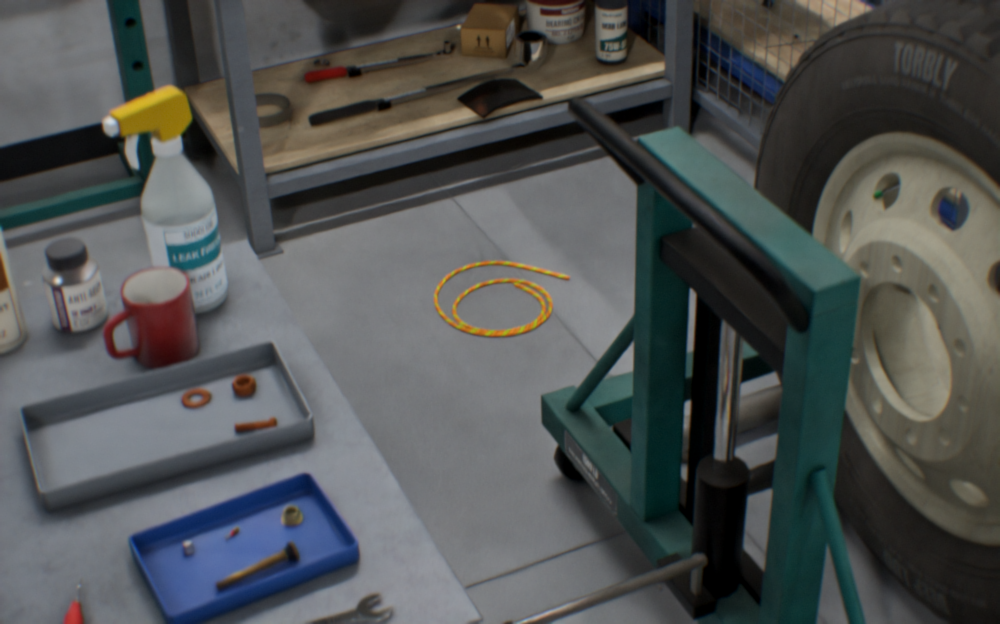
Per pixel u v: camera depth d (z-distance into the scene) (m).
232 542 1.538
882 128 2.293
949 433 2.258
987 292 2.132
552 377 3.184
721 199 2.015
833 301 1.856
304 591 1.481
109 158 4.049
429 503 2.879
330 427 1.688
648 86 3.867
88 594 1.487
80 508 1.593
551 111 3.775
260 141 3.460
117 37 3.516
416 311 3.402
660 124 4.076
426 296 3.450
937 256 2.188
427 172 3.913
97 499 1.603
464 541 2.790
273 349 1.779
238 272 1.954
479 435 3.039
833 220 2.523
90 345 1.835
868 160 2.370
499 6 4.070
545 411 2.823
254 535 1.545
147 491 1.611
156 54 3.975
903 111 2.207
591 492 2.886
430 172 3.912
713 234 1.792
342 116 3.730
